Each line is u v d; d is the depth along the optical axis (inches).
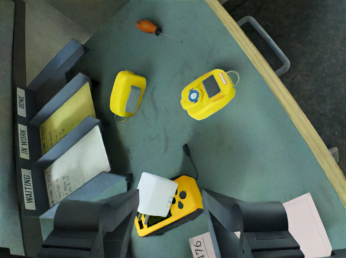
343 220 12.37
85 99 23.70
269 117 15.93
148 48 22.98
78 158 22.21
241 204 4.48
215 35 19.60
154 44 22.73
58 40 48.13
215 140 17.44
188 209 15.80
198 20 20.86
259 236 4.08
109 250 5.52
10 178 24.11
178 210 16.13
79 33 57.10
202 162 17.53
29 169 23.29
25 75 33.46
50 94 27.41
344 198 12.61
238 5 65.42
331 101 48.27
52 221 23.95
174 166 18.56
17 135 24.16
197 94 17.21
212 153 17.32
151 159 19.73
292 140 14.86
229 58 18.46
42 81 28.69
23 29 38.20
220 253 5.47
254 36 60.76
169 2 23.23
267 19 60.02
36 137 26.08
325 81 49.75
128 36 24.89
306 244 12.97
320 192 13.35
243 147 16.33
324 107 48.75
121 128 22.15
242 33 18.40
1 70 30.35
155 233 16.69
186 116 19.10
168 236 17.39
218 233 5.93
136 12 25.31
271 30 58.79
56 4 53.40
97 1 56.40
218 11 20.03
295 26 55.86
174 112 19.74
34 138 25.79
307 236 13.05
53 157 23.86
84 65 27.47
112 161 21.73
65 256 3.58
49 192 23.17
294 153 14.62
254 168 15.63
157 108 20.68
